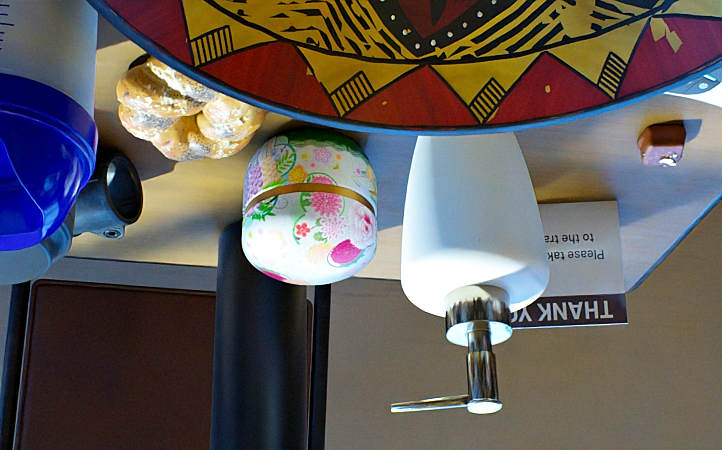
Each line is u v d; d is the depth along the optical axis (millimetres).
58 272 1423
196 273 1459
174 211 783
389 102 476
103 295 1183
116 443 1149
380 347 1460
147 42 423
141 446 1153
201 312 1200
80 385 1155
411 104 478
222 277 785
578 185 759
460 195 589
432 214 591
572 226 776
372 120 476
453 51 474
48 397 1147
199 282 1454
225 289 777
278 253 665
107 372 1163
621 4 453
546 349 1505
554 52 468
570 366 1500
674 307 1574
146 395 1167
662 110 680
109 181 730
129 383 1166
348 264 678
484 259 572
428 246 583
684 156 728
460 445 1418
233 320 760
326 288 1236
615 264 768
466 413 1440
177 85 613
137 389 1166
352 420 1406
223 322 766
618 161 732
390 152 718
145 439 1155
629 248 844
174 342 1186
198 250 837
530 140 708
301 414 743
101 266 1438
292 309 770
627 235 825
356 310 1478
